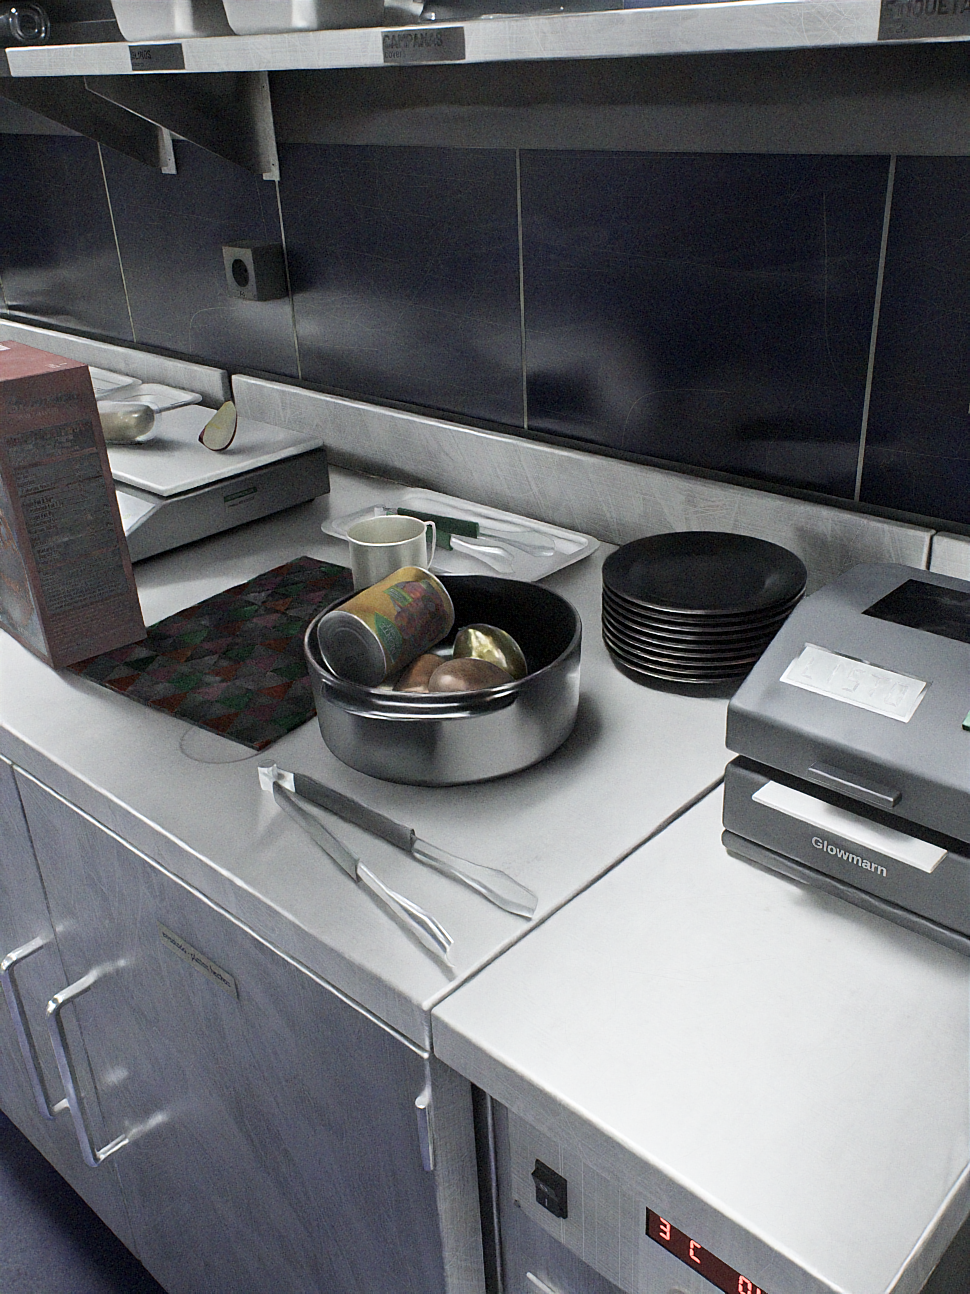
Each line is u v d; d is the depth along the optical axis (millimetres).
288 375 1792
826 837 795
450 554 1405
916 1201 608
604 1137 658
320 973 827
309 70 1530
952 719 744
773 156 1145
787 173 1141
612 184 1279
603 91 1246
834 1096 668
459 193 1431
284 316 1748
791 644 827
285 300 1733
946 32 727
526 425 1492
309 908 834
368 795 958
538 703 948
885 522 1165
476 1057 722
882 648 798
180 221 1839
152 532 1411
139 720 1085
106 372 2034
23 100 1623
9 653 1222
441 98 1398
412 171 1471
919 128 1045
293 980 861
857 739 759
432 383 1582
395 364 1619
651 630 1062
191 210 1809
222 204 1752
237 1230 1143
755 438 1270
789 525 1235
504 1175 852
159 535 1419
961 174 1035
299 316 1724
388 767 955
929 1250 599
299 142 1591
